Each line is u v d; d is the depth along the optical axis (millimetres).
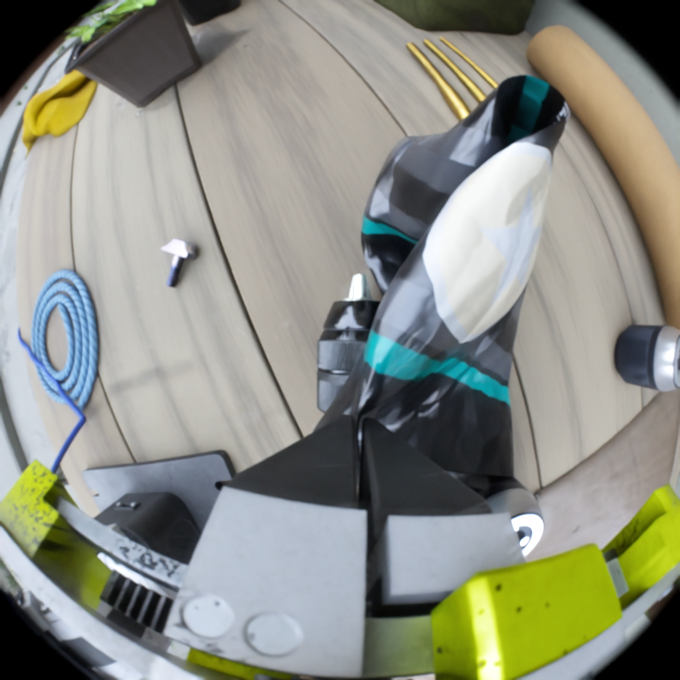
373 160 171
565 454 177
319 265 177
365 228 152
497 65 158
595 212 164
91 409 190
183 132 174
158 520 146
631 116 83
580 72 95
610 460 174
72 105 154
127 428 189
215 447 186
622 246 164
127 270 182
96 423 191
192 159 177
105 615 57
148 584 116
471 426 145
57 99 134
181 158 175
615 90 79
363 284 150
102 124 175
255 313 180
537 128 79
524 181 74
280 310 179
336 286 177
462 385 149
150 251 180
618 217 162
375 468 68
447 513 51
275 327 180
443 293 85
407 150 112
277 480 57
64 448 150
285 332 180
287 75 168
